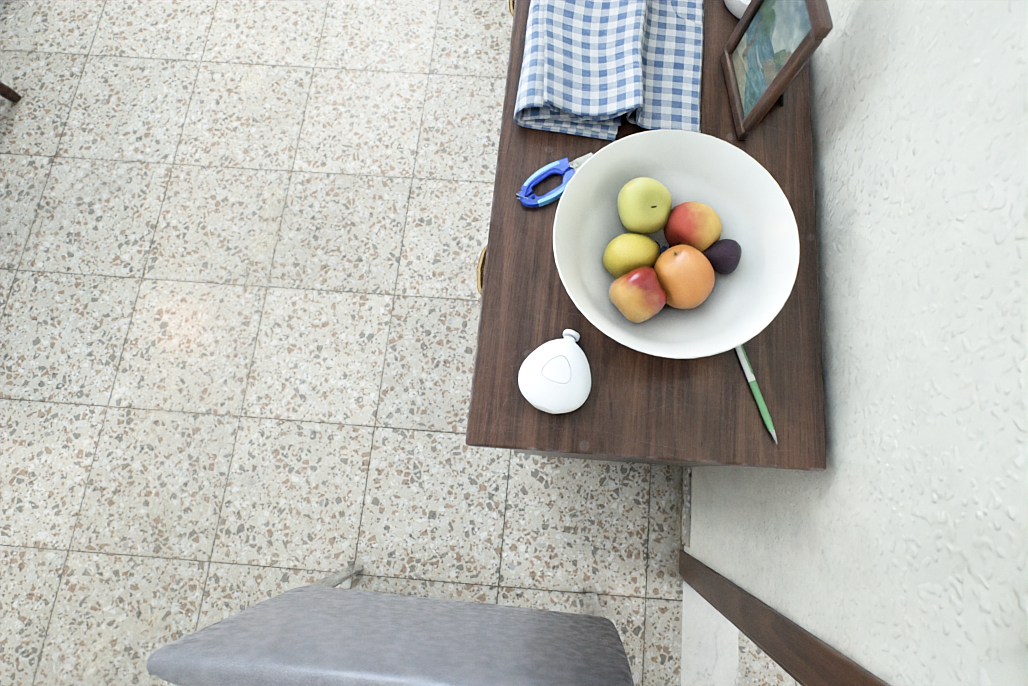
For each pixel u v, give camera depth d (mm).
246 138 1718
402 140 1712
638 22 733
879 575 555
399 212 1653
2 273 1617
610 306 667
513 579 1406
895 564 530
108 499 1461
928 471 492
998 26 443
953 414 465
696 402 669
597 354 684
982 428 431
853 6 694
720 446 656
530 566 1413
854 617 595
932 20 530
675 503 1447
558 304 700
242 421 1508
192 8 1839
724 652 1362
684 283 624
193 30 1818
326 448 1489
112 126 1733
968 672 428
